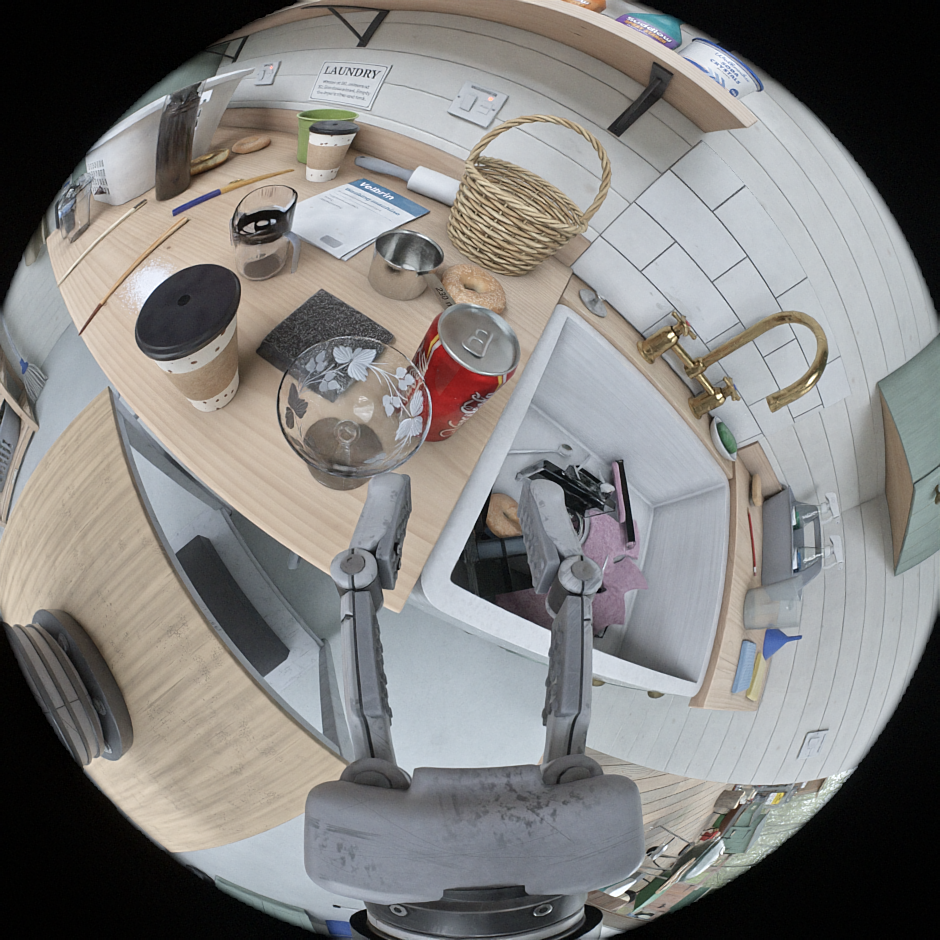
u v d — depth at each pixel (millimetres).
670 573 635
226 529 796
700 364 513
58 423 537
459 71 247
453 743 977
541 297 458
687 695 383
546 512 96
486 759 993
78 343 629
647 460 692
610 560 646
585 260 515
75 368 620
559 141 341
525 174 385
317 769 220
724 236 331
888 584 225
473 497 330
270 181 320
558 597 80
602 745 886
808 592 561
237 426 232
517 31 130
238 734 198
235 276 159
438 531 283
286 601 829
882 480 349
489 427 339
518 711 1126
